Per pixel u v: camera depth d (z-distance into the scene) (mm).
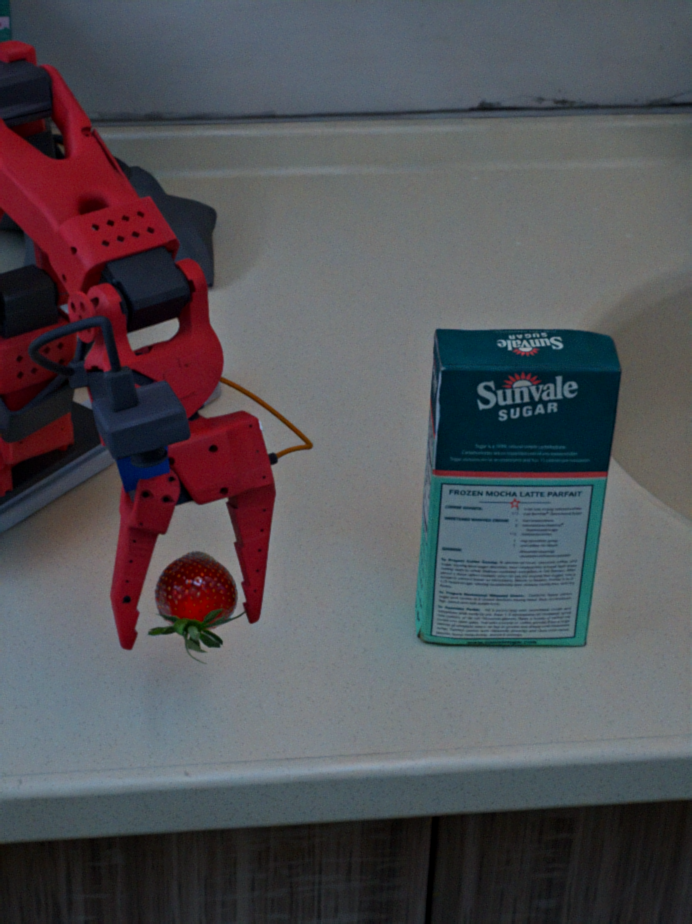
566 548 1075
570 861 1173
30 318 1094
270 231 1500
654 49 1585
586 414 1031
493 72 1579
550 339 1036
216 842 1116
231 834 1115
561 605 1096
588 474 1051
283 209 1529
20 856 1104
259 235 1494
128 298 961
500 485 1051
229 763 1026
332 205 1537
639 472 1488
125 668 1088
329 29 1543
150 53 1536
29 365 1098
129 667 1089
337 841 1127
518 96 1593
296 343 1370
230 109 1569
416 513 1213
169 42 1533
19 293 1083
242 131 1559
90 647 1101
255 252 1473
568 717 1067
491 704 1073
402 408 1308
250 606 1004
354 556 1176
